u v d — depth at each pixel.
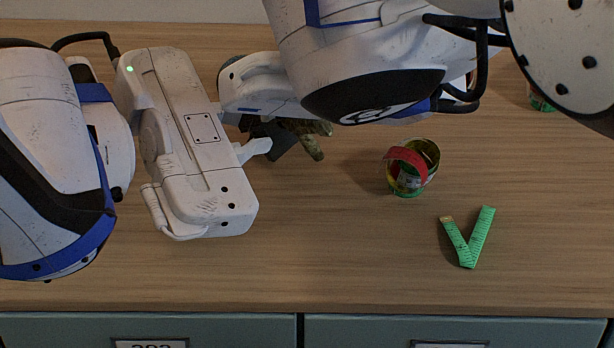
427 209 1.105
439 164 1.093
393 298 1.042
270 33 1.254
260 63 0.891
